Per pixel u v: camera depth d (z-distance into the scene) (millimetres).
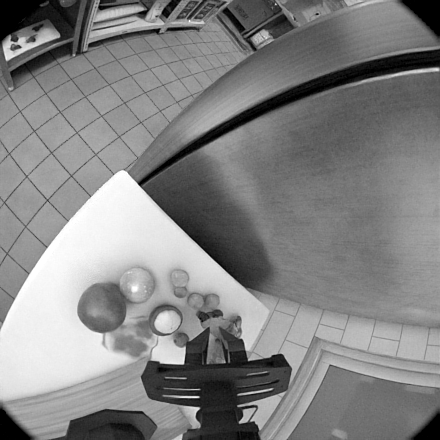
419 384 184
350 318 456
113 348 221
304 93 145
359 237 211
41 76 485
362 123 110
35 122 551
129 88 926
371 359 349
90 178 837
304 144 162
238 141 205
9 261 500
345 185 169
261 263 472
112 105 870
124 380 208
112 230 237
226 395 106
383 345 321
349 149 136
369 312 362
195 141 269
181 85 1210
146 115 1042
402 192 126
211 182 303
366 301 328
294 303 634
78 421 119
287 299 627
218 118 191
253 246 415
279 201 252
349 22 51
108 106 853
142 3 601
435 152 76
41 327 147
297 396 408
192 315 333
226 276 397
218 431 67
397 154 106
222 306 389
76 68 634
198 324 343
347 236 224
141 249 269
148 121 1058
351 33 57
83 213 207
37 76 464
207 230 484
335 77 105
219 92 161
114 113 889
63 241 186
